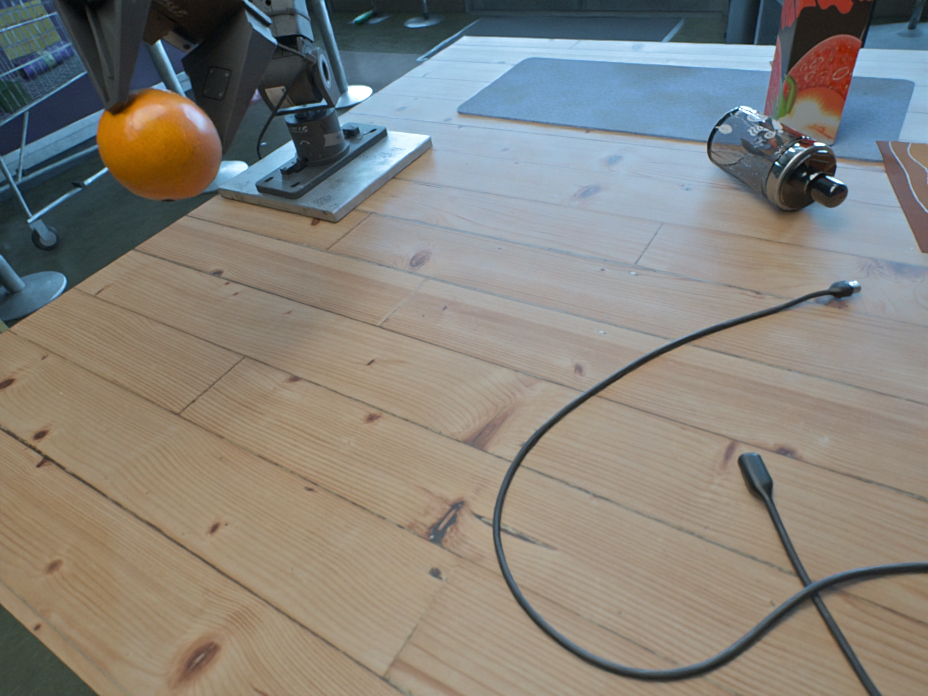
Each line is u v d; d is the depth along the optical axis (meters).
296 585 0.376
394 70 3.792
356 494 0.420
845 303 0.492
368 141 0.806
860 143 0.667
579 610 0.341
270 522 0.413
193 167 0.386
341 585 0.372
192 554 0.403
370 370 0.511
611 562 0.359
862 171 0.631
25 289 2.340
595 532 0.375
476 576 0.364
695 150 0.713
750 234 0.578
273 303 0.603
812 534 0.355
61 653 0.365
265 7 0.664
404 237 0.660
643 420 0.433
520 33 3.977
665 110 0.797
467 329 0.533
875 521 0.355
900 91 0.745
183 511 0.430
